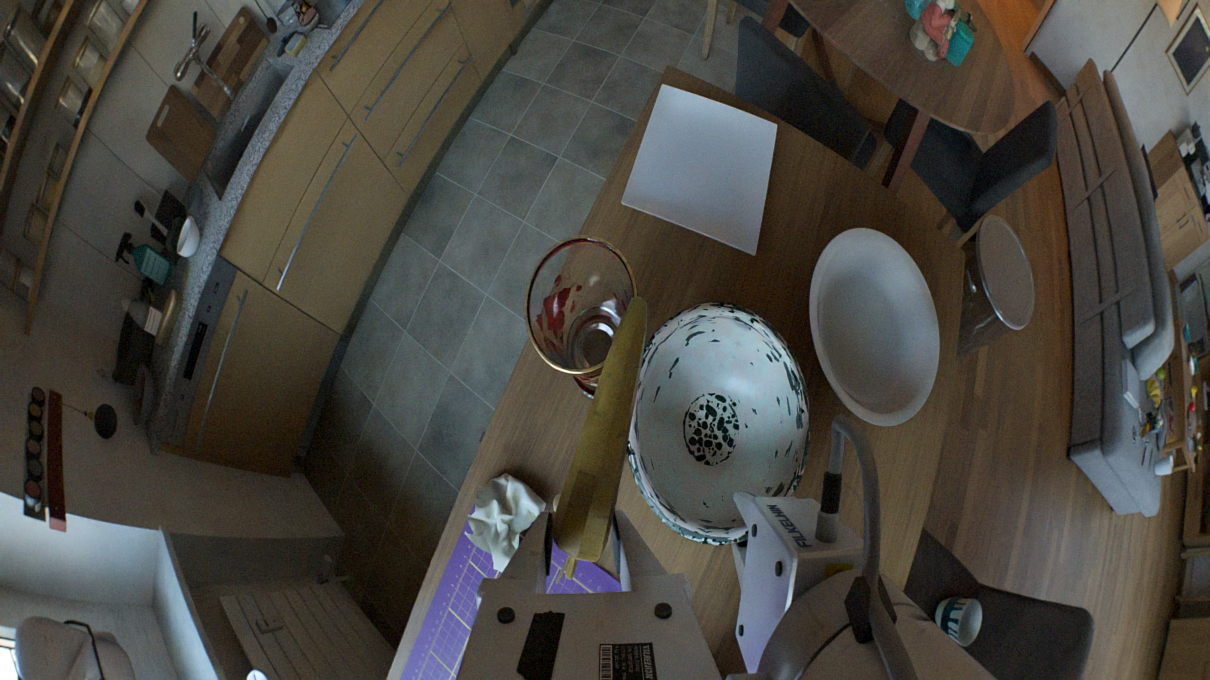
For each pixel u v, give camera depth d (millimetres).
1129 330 724
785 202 406
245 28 880
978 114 771
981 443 1222
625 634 107
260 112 1060
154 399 648
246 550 851
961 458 1225
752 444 343
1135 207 688
